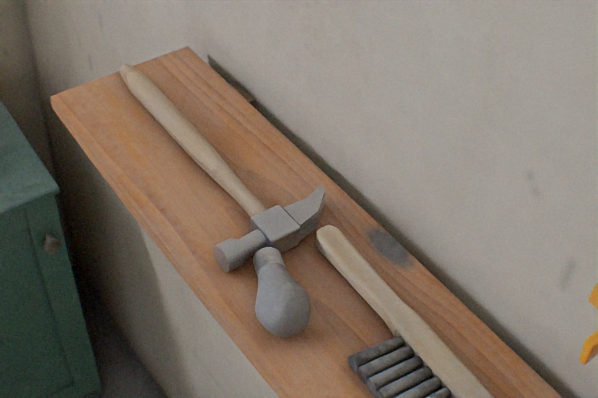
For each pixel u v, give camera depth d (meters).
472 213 0.686
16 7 1.659
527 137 0.594
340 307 0.702
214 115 0.885
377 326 0.689
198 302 1.427
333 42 0.758
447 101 0.655
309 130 0.861
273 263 0.695
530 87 0.570
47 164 1.996
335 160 0.841
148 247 1.555
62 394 1.835
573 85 0.535
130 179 0.804
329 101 0.805
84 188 1.814
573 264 0.603
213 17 0.942
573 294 0.616
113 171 0.811
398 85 0.702
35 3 1.584
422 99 0.682
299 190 0.806
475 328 0.692
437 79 0.655
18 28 1.696
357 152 0.800
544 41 0.541
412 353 0.656
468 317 0.701
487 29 0.583
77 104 0.888
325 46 0.772
